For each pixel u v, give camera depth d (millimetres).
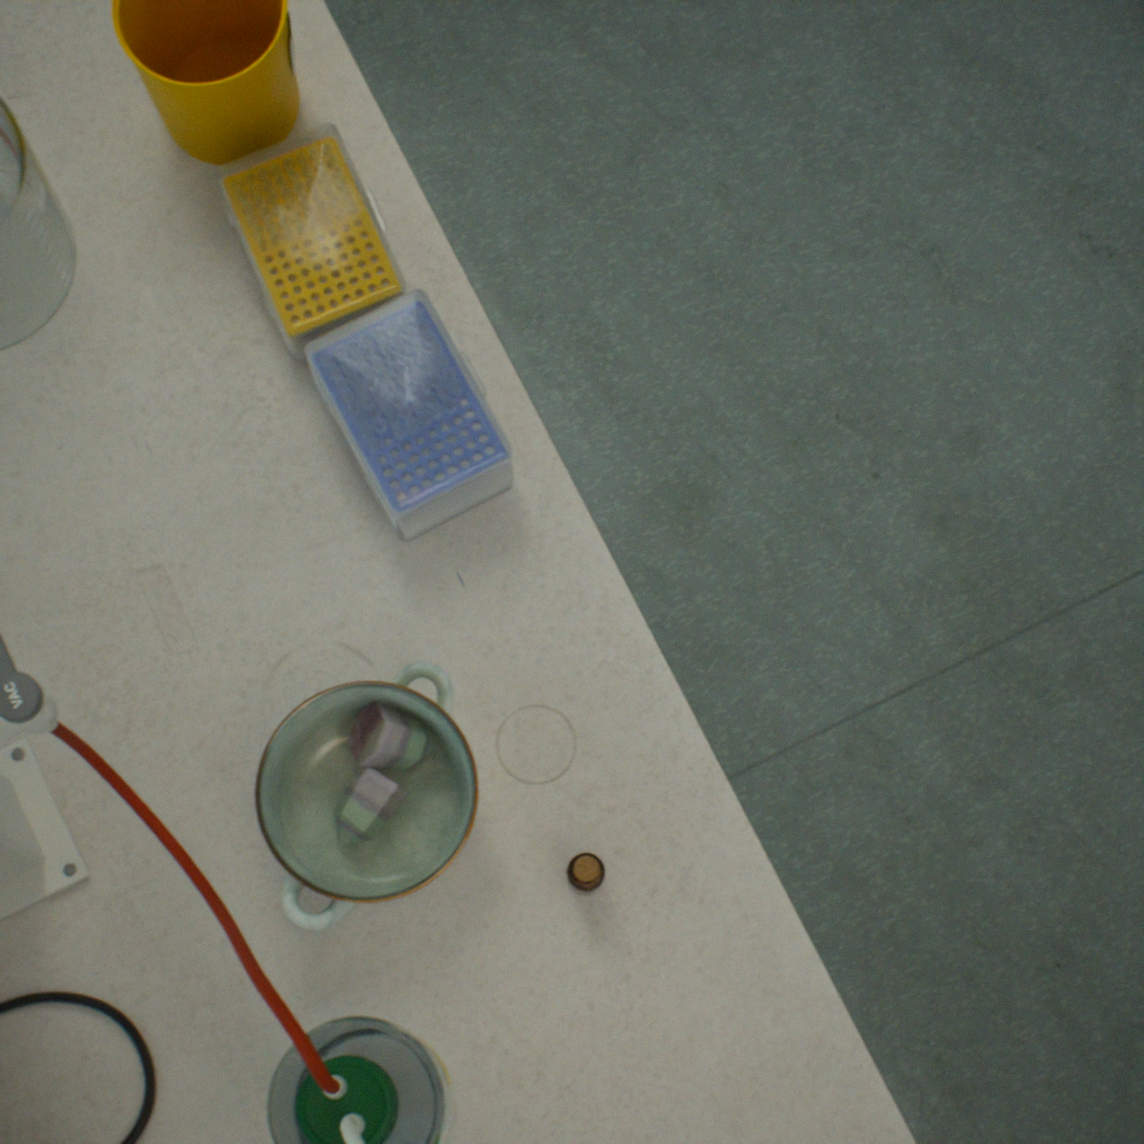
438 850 1514
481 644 1553
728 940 1512
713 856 1523
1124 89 2614
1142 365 2543
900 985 2395
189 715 1541
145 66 1486
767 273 2563
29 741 1537
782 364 2540
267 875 1519
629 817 1529
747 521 2501
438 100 2605
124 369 1593
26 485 1575
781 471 2514
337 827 1502
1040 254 2570
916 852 2425
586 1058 1495
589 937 1511
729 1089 1491
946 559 2494
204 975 1504
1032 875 2421
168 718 1541
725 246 2569
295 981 1504
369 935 1511
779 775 2442
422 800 1523
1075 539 2500
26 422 1584
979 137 2600
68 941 1508
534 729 1541
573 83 2610
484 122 2599
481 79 2611
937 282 2562
